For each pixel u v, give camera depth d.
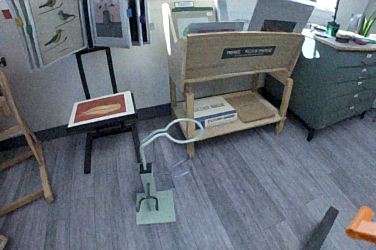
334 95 1.204
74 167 1.301
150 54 1.460
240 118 1.432
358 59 1.103
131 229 0.957
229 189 1.150
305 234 0.860
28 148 1.452
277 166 1.266
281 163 1.284
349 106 1.359
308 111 1.371
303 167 1.237
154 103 1.688
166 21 1.143
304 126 1.462
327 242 0.797
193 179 1.221
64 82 1.354
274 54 1.161
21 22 0.732
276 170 1.239
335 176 1.137
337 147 1.357
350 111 1.406
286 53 1.179
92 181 1.208
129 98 1.346
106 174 1.258
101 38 1.090
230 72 1.199
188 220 1.001
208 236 0.923
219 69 1.151
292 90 1.499
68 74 1.334
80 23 1.088
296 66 1.391
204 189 1.159
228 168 1.280
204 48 0.988
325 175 1.158
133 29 1.044
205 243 0.893
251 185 1.162
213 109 1.427
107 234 0.924
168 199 1.104
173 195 1.132
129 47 0.988
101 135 1.554
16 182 1.147
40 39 0.831
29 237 0.843
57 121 1.490
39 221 0.931
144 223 0.982
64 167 1.297
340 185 1.071
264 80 1.897
